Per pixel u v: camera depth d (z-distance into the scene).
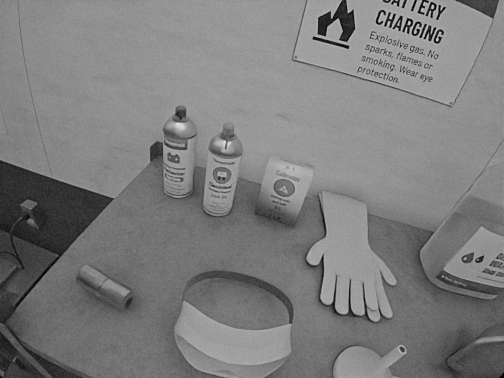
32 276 1.029
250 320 0.403
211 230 0.532
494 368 0.296
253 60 0.556
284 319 0.413
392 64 0.502
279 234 0.558
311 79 0.553
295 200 0.543
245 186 0.666
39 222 1.034
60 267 0.405
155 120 0.684
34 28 0.601
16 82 0.704
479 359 0.328
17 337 0.307
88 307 0.367
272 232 0.558
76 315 0.354
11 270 1.003
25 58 0.654
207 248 0.495
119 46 0.593
